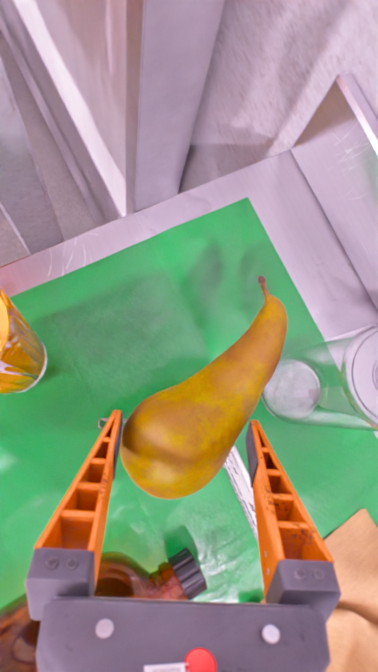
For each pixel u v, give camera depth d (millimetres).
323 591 178
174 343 382
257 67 445
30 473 350
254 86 464
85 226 1314
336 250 423
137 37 420
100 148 803
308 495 377
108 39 504
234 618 164
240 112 512
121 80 526
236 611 166
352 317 414
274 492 236
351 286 419
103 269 386
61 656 149
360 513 382
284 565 185
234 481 347
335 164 380
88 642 153
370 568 361
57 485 351
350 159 361
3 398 356
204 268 397
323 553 192
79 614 159
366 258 398
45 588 173
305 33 366
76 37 623
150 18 395
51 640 153
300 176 430
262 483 224
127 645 153
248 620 164
